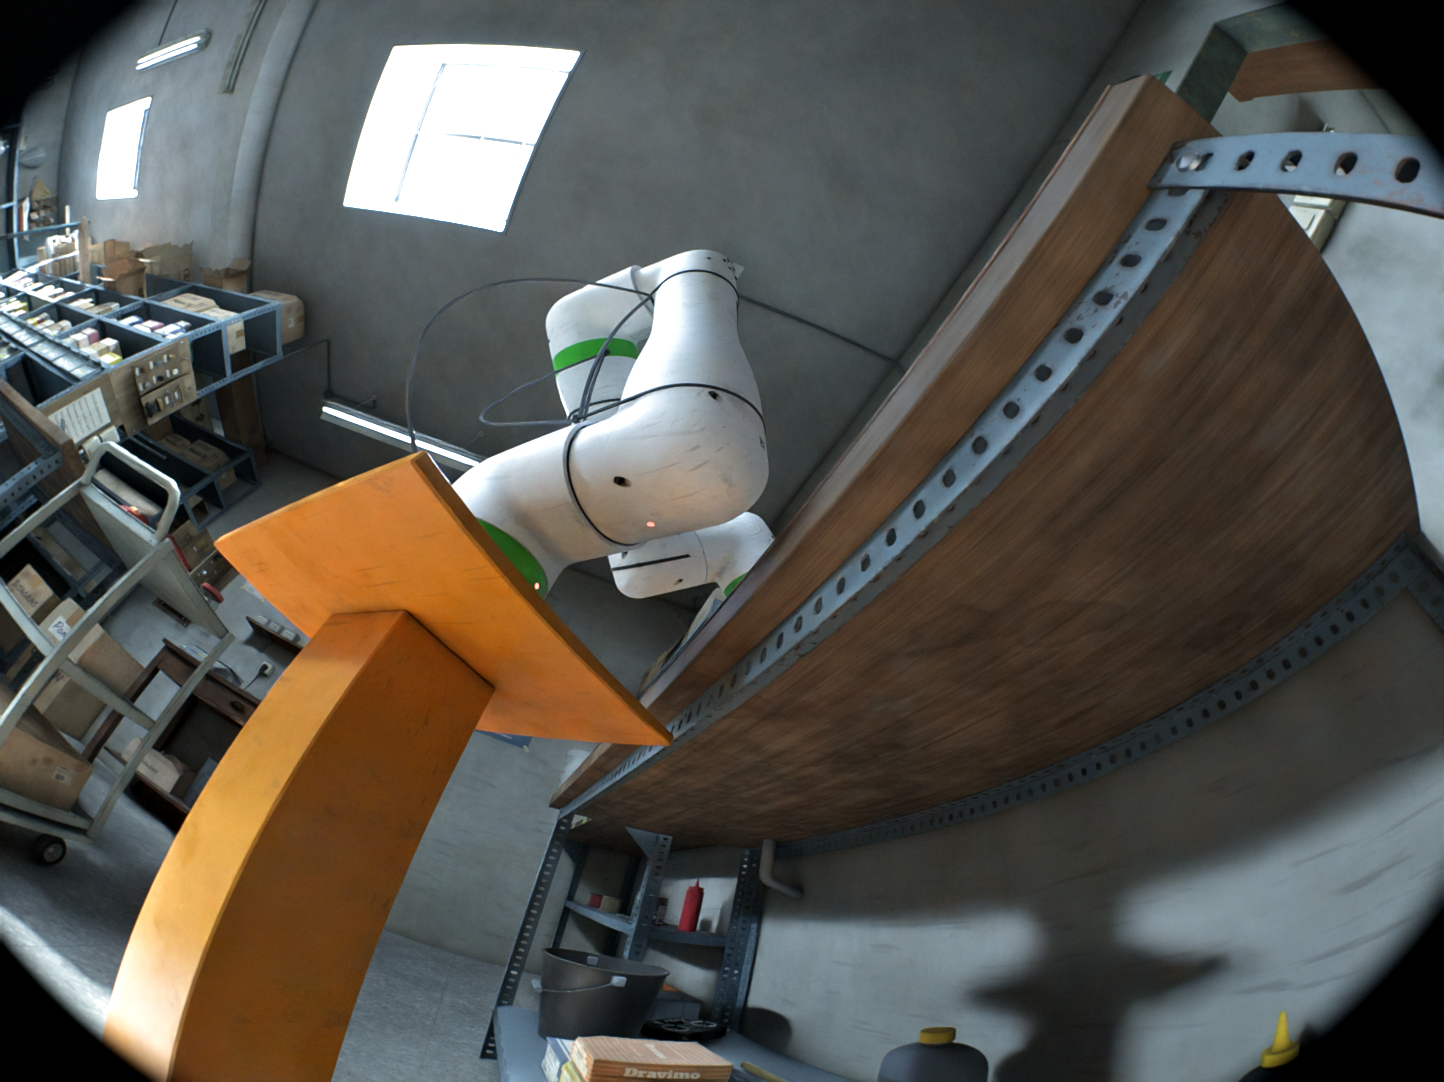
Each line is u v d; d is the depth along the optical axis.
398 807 0.207
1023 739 0.462
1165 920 0.238
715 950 0.976
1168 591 0.274
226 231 1.518
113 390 0.963
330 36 0.806
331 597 0.274
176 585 0.645
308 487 2.961
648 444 0.333
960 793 0.619
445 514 0.195
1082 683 0.370
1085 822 0.445
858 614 0.334
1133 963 0.223
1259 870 0.183
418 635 0.264
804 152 1.445
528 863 1.802
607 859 1.964
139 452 2.231
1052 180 0.145
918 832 0.706
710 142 1.459
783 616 0.346
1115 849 0.375
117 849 0.429
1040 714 0.417
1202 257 0.125
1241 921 0.155
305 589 0.275
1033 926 0.386
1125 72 0.626
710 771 0.619
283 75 0.917
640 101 1.326
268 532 0.235
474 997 0.794
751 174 1.552
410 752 0.231
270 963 0.085
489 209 2.078
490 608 0.241
